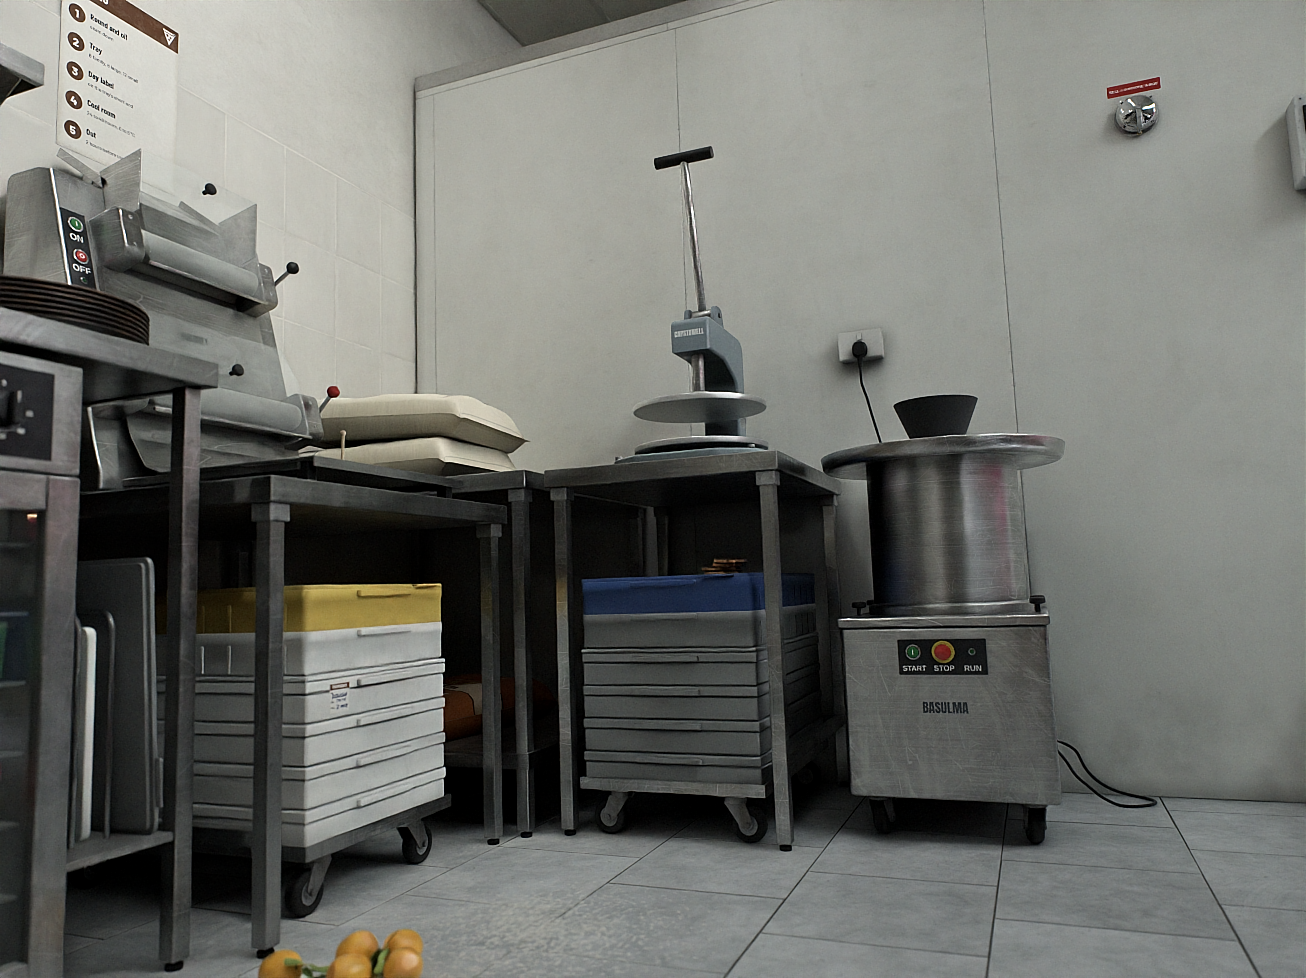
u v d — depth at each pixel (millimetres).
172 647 1406
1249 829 1904
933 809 2160
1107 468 2309
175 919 1358
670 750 1978
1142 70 2363
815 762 2510
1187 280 2281
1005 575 1988
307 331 2670
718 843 1937
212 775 1640
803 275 2648
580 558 2830
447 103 3177
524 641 2074
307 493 1518
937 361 2487
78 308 1295
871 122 2615
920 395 2495
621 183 2896
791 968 1293
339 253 2822
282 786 1575
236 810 1605
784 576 2190
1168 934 1371
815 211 2652
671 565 2717
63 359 1286
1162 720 2215
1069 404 2355
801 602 2325
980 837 1915
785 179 2695
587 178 2943
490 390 3006
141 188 2192
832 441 2573
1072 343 2366
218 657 1654
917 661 1897
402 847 1847
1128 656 2254
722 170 2772
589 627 2075
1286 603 2143
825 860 1792
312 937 1478
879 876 1685
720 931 1441
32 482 1186
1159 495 2261
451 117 3165
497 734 2014
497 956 1373
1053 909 1487
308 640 1589
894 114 2592
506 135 3074
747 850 1878
